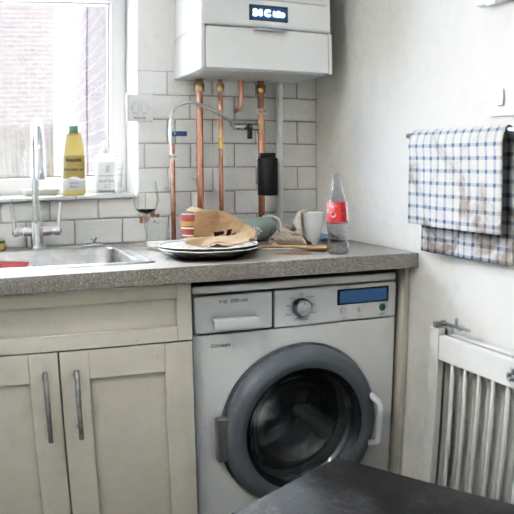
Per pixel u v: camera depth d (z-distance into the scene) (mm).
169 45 2170
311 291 1837
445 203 1626
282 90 2328
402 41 1870
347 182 2218
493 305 1595
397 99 1919
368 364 1937
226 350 1771
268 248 1986
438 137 1637
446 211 1625
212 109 2151
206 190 2273
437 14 1710
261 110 2243
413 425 1932
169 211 2233
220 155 2216
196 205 2265
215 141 2262
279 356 1796
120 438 1669
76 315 1595
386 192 2007
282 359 1788
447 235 1699
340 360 1849
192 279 1641
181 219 2014
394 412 1989
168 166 2214
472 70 1605
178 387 1702
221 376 1774
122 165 2274
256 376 1770
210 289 1733
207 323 1739
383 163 2012
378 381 1957
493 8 1509
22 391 1566
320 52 2052
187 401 1715
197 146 2185
